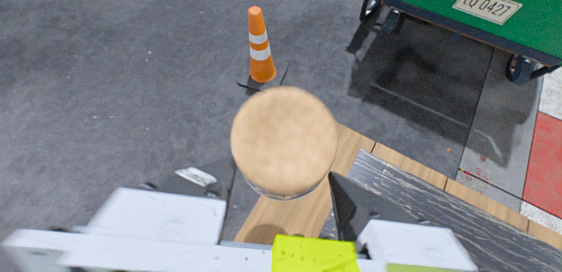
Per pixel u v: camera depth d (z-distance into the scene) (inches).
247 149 4.98
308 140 5.07
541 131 51.58
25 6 66.74
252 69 53.75
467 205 15.89
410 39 62.12
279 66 57.52
